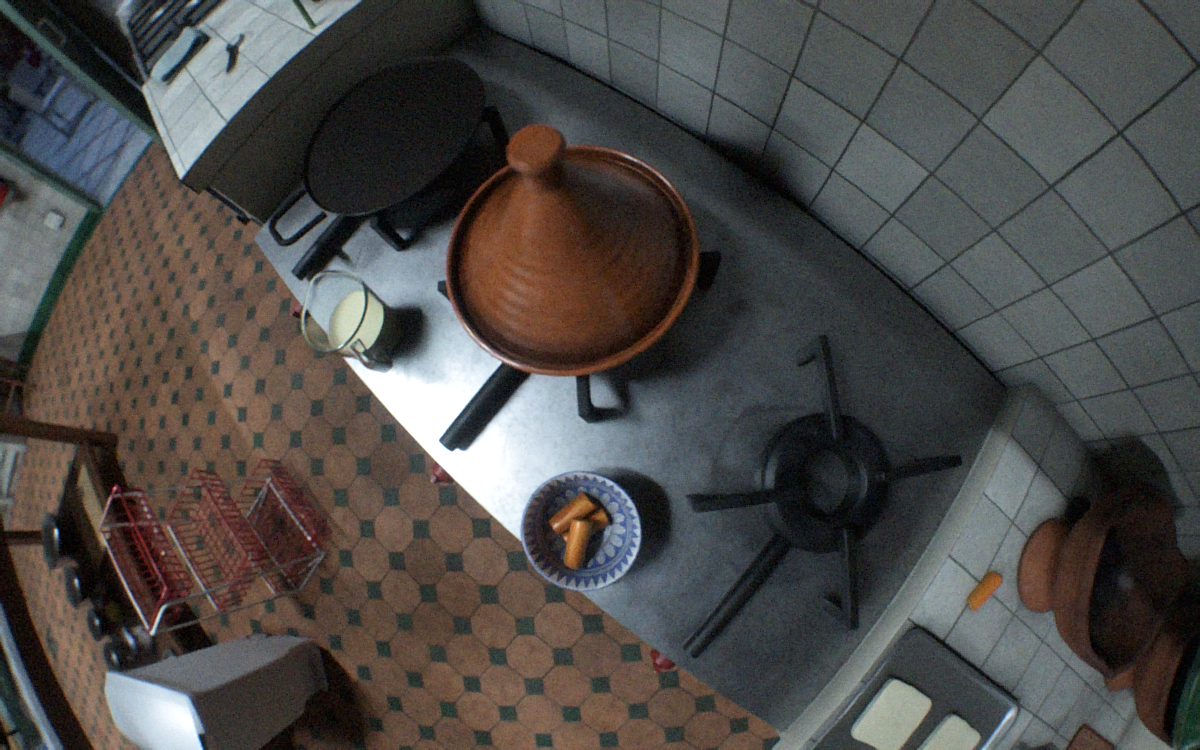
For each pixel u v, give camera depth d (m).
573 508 0.509
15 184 0.809
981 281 0.480
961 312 0.552
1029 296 0.431
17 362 1.202
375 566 1.169
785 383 0.575
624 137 0.652
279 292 1.350
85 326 1.339
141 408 1.254
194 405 1.261
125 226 1.460
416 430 0.561
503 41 0.707
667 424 0.565
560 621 1.149
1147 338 0.311
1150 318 0.294
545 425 0.564
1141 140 0.198
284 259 0.616
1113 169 0.240
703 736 1.073
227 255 1.390
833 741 0.430
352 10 0.498
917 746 0.421
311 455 1.234
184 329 1.325
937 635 0.457
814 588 0.521
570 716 1.087
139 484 1.186
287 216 0.634
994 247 0.425
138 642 0.799
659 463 0.555
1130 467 0.440
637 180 0.461
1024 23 0.214
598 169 0.422
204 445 1.231
